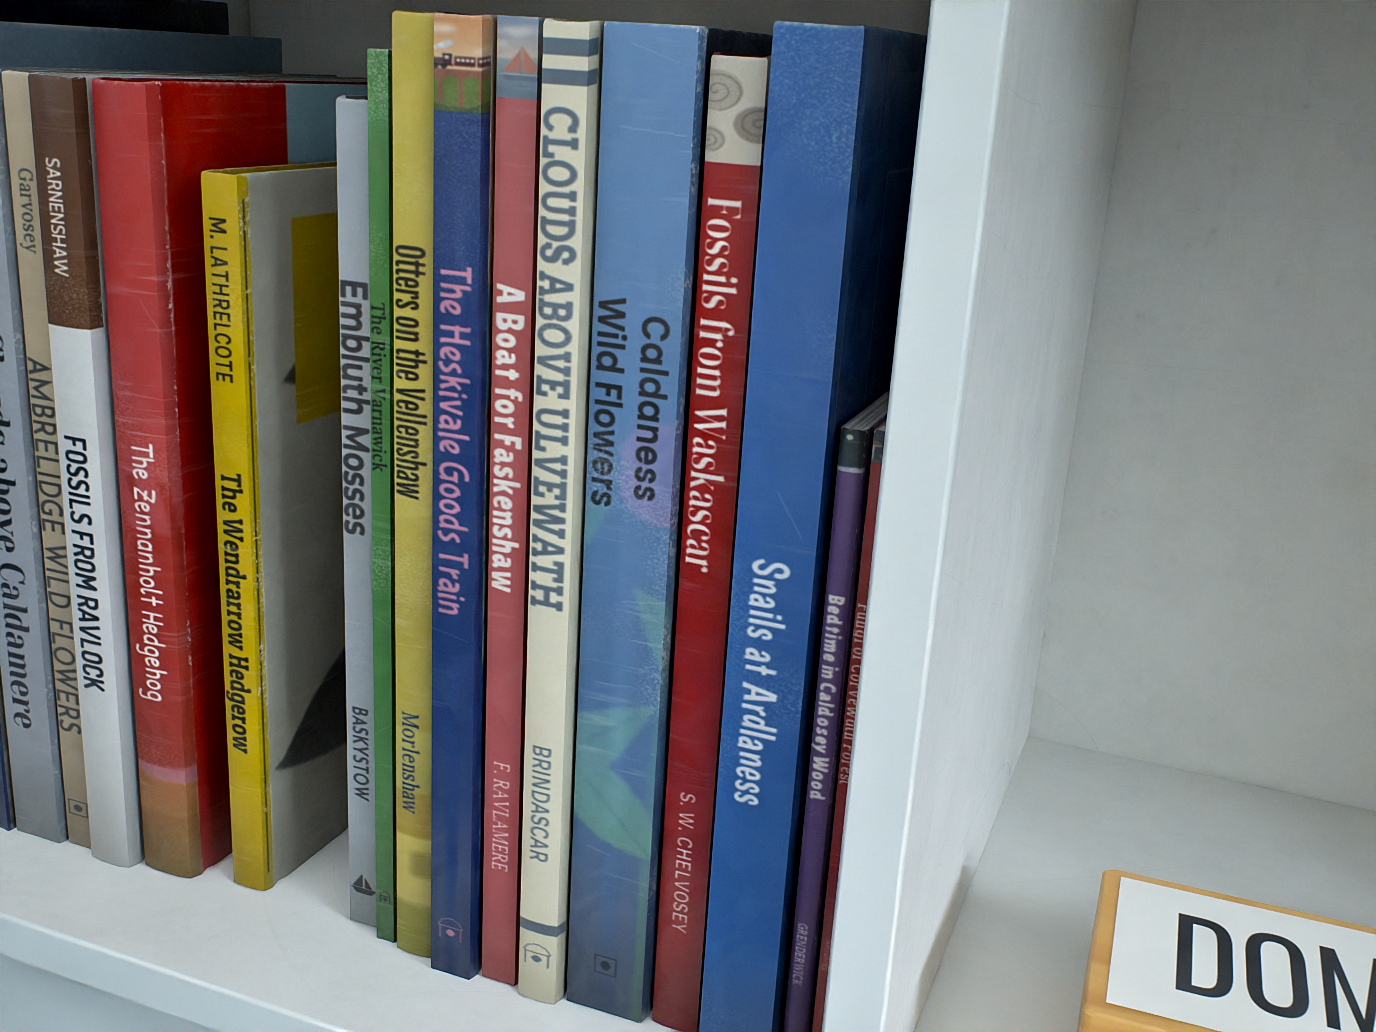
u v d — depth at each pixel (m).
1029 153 0.376
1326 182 0.568
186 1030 0.517
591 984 0.461
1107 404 0.623
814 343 0.371
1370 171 0.561
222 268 0.447
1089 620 0.652
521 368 0.408
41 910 0.498
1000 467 0.427
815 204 0.361
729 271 0.380
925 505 0.351
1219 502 0.617
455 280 0.404
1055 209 0.445
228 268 0.446
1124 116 0.589
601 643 0.424
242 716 0.495
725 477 0.397
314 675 0.520
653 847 0.439
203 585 0.497
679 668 0.420
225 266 0.446
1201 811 0.617
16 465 0.493
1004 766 0.595
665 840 0.439
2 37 0.501
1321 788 0.634
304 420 0.488
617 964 0.455
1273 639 0.624
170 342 0.461
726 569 0.405
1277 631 0.622
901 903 0.389
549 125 0.381
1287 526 0.609
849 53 0.348
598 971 0.459
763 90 0.364
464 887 0.464
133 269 0.453
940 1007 0.476
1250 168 0.577
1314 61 0.558
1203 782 0.643
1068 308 0.528
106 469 0.479
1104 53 0.497
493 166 0.397
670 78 0.369
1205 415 0.609
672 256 0.383
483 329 0.407
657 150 0.376
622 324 0.393
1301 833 0.604
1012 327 0.401
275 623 0.493
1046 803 0.615
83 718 0.512
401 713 0.459
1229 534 0.619
